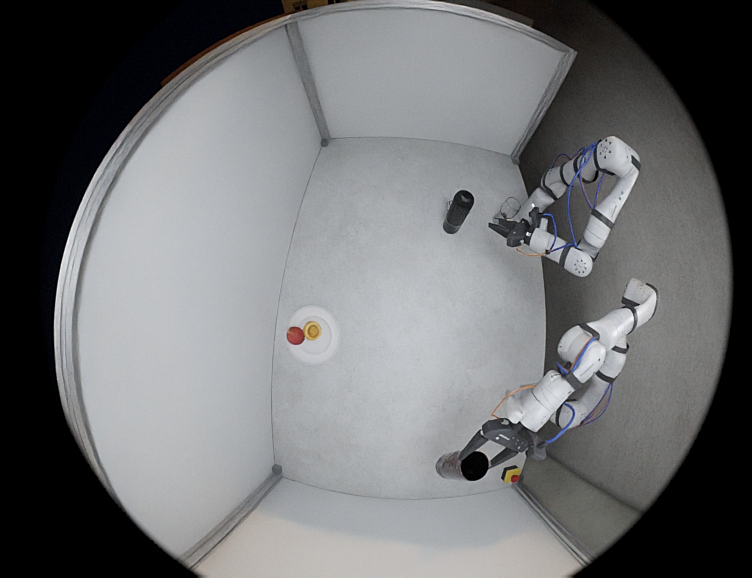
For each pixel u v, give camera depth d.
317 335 0.760
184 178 0.285
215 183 0.392
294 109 0.655
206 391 0.380
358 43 0.471
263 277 0.700
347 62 0.568
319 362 0.724
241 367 0.557
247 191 0.536
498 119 0.774
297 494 0.526
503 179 0.949
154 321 0.247
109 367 0.111
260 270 0.677
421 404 0.712
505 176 0.955
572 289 0.976
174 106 0.169
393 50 0.506
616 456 0.293
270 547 0.195
